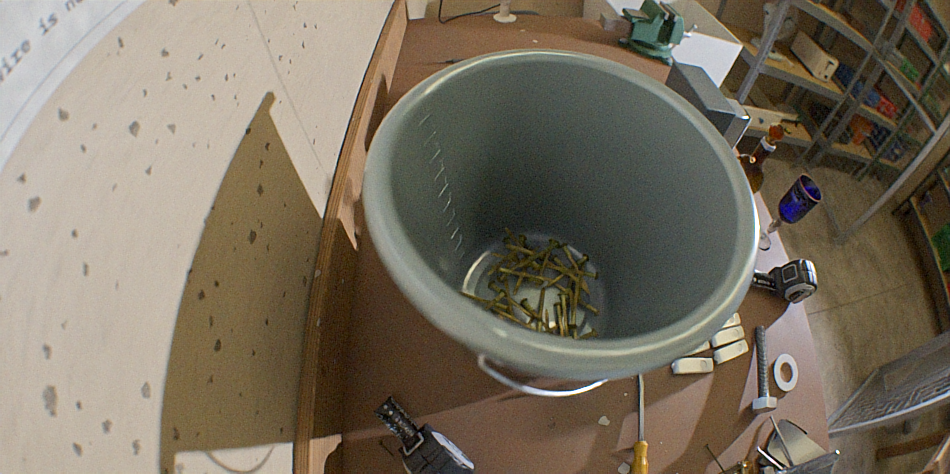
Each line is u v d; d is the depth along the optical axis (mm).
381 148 228
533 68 296
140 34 114
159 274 158
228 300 230
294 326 337
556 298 455
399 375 416
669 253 307
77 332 90
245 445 219
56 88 65
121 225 126
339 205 432
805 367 377
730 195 218
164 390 148
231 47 210
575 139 360
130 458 104
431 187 321
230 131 229
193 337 185
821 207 1625
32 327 61
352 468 357
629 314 361
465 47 774
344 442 373
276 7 264
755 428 347
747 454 331
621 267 413
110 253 118
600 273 466
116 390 109
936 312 1077
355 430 381
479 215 439
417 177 287
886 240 1475
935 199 1112
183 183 180
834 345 1180
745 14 1288
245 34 225
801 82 1168
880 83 1227
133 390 122
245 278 256
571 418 384
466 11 1501
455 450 323
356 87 544
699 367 389
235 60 220
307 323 357
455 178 358
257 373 258
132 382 123
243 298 251
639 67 738
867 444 848
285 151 325
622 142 330
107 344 109
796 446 305
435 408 396
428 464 300
